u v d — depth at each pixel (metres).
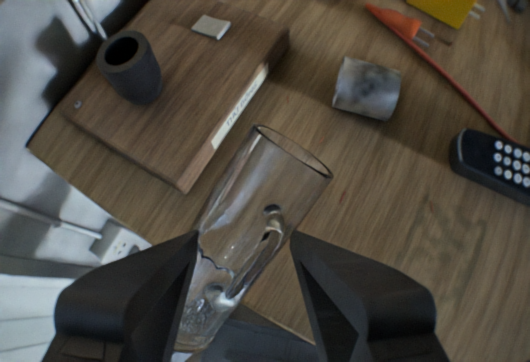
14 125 0.265
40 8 0.227
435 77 0.288
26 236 0.347
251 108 0.284
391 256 0.239
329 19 0.314
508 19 0.307
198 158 0.244
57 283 0.633
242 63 0.264
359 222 0.249
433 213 0.247
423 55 0.290
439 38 0.304
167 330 0.101
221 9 0.286
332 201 0.255
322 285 0.099
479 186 0.252
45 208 0.362
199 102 0.254
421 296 0.070
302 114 0.280
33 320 0.613
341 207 0.253
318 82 0.290
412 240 0.242
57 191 0.370
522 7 0.309
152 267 0.091
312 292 0.115
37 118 0.289
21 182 0.306
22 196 0.316
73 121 0.261
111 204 0.263
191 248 0.129
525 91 0.281
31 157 0.305
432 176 0.257
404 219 0.247
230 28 0.278
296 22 0.314
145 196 0.264
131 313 0.070
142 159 0.241
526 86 0.283
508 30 0.309
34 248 0.370
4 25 0.204
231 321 0.839
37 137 0.289
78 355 0.061
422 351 0.063
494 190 0.244
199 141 0.243
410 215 0.248
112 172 0.272
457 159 0.242
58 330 0.065
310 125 0.276
